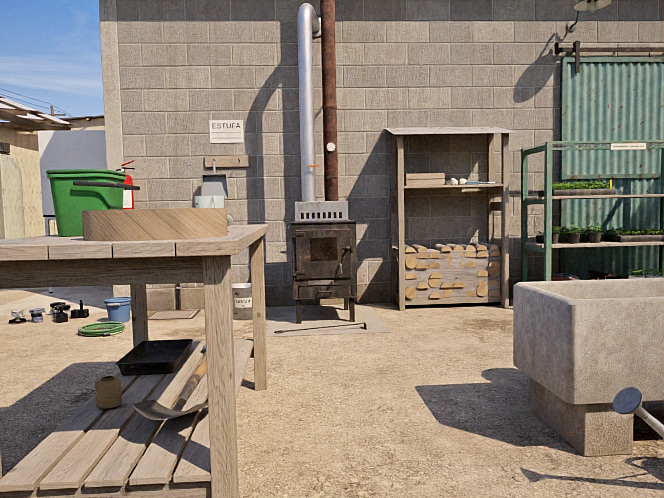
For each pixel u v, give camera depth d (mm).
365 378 2813
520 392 2550
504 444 1996
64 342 3761
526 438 2043
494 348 3355
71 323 4423
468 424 2187
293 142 4915
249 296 4370
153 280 1283
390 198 4956
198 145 4861
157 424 1624
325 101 4531
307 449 1989
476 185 4626
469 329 3894
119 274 1277
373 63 4914
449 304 4922
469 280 4731
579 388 1829
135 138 4822
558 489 1671
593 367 1827
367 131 4955
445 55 4952
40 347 3632
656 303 1826
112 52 4756
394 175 4919
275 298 5004
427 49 4937
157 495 1319
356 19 4877
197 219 1329
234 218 4927
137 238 1271
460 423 2199
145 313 2619
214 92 4839
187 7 4773
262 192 4929
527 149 4788
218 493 1311
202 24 4792
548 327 1970
